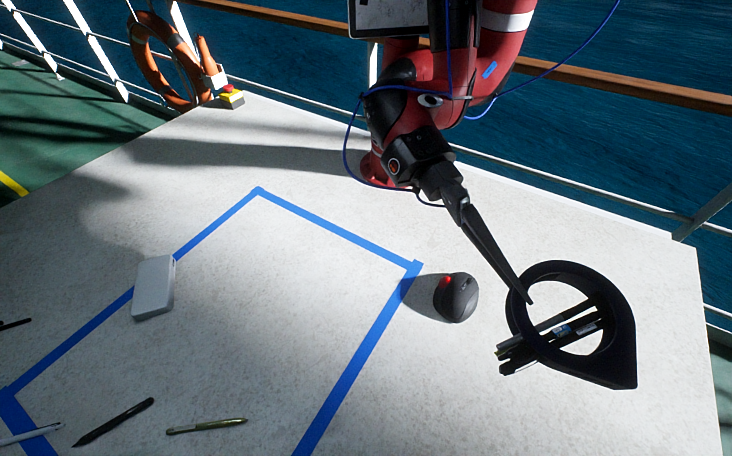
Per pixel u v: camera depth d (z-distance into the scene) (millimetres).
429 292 700
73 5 2464
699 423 530
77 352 615
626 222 842
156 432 526
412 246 788
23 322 651
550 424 530
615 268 740
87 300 691
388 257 765
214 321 657
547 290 702
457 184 368
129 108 2982
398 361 601
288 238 807
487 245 370
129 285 716
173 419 538
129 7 1793
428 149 420
